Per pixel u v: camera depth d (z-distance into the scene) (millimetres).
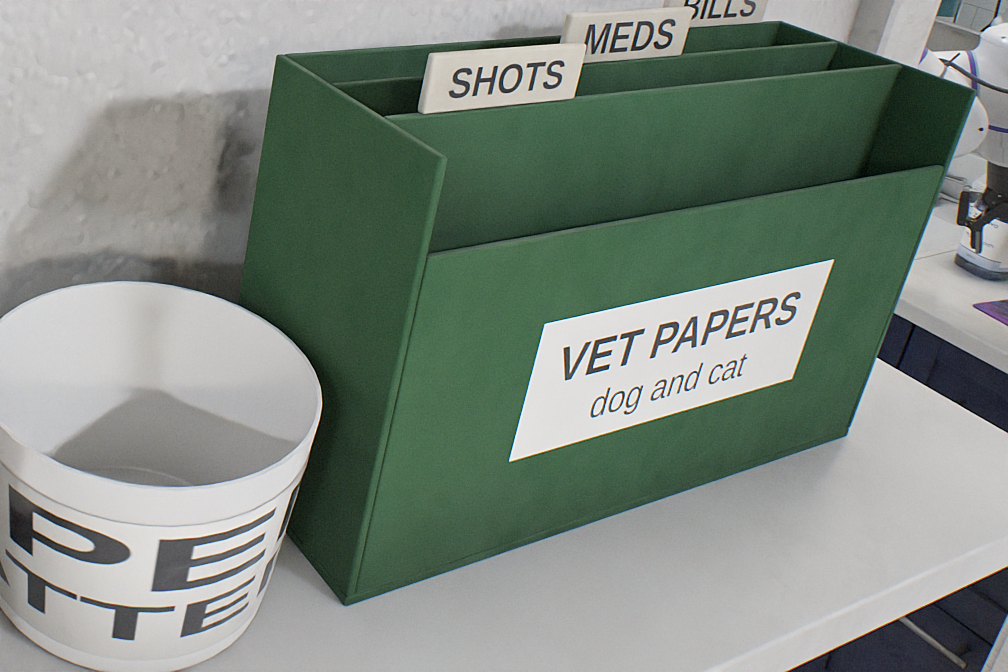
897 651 1898
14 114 401
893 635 1903
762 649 354
